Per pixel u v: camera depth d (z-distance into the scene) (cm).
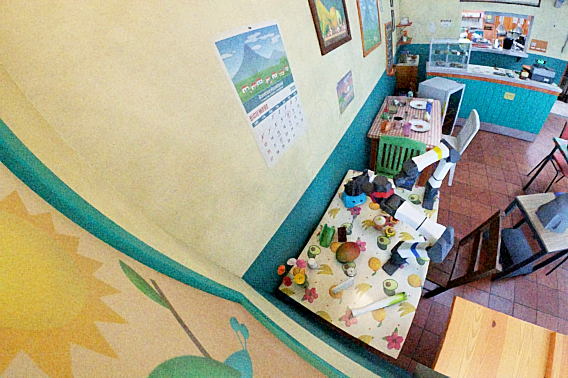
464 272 105.1
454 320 40.6
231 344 13.0
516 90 121.0
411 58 255.3
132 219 24.7
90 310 5.4
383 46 158.8
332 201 122.0
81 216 10.0
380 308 68.5
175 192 40.2
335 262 92.8
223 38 37.0
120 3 18.8
